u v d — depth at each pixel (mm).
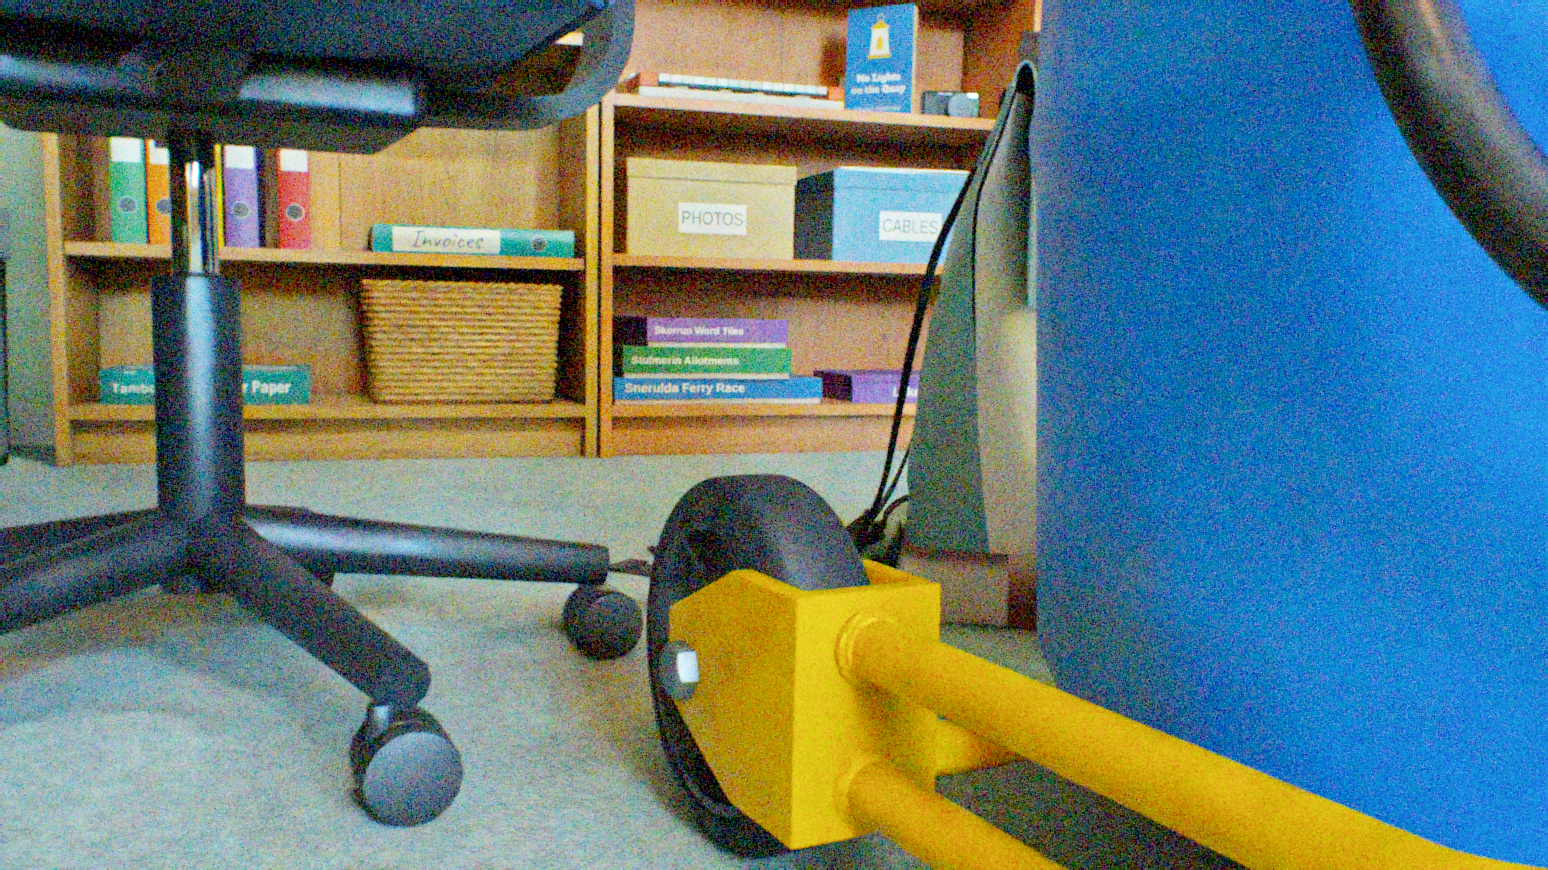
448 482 1864
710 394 2283
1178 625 425
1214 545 408
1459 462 343
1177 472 421
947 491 1052
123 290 2196
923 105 2429
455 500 1698
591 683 896
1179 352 416
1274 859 340
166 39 595
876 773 523
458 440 2142
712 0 2449
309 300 2287
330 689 873
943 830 476
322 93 771
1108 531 461
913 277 2635
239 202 1990
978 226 1007
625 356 2224
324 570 878
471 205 2354
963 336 1025
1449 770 353
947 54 2606
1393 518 358
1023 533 1042
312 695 859
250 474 1906
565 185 2332
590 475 1969
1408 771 362
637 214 2202
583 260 2159
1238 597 401
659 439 2247
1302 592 381
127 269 2195
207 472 826
